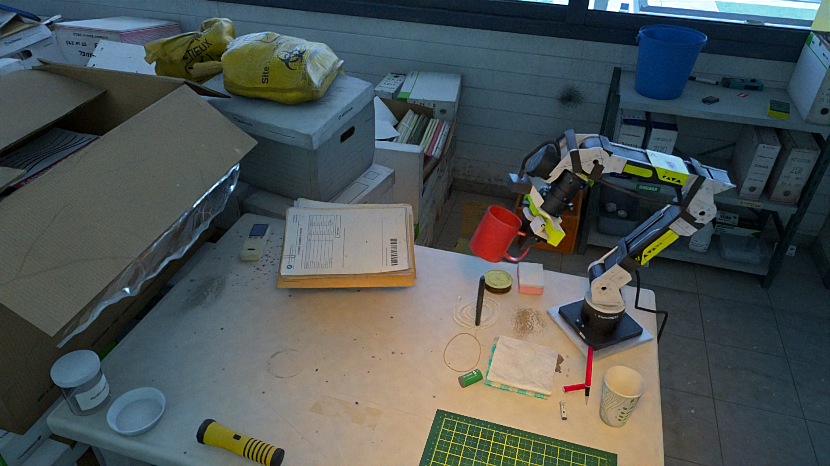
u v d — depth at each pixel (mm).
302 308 1461
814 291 2669
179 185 1407
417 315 1449
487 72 2903
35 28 2373
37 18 3243
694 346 2375
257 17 3089
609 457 1135
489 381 1276
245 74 1815
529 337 1396
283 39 1917
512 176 1200
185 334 1381
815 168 2341
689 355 2335
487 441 1159
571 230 2765
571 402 1243
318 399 1236
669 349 2359
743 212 2928
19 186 1480
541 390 1247
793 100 2416
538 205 1222
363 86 1923
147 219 1301
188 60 2056
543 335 1402
